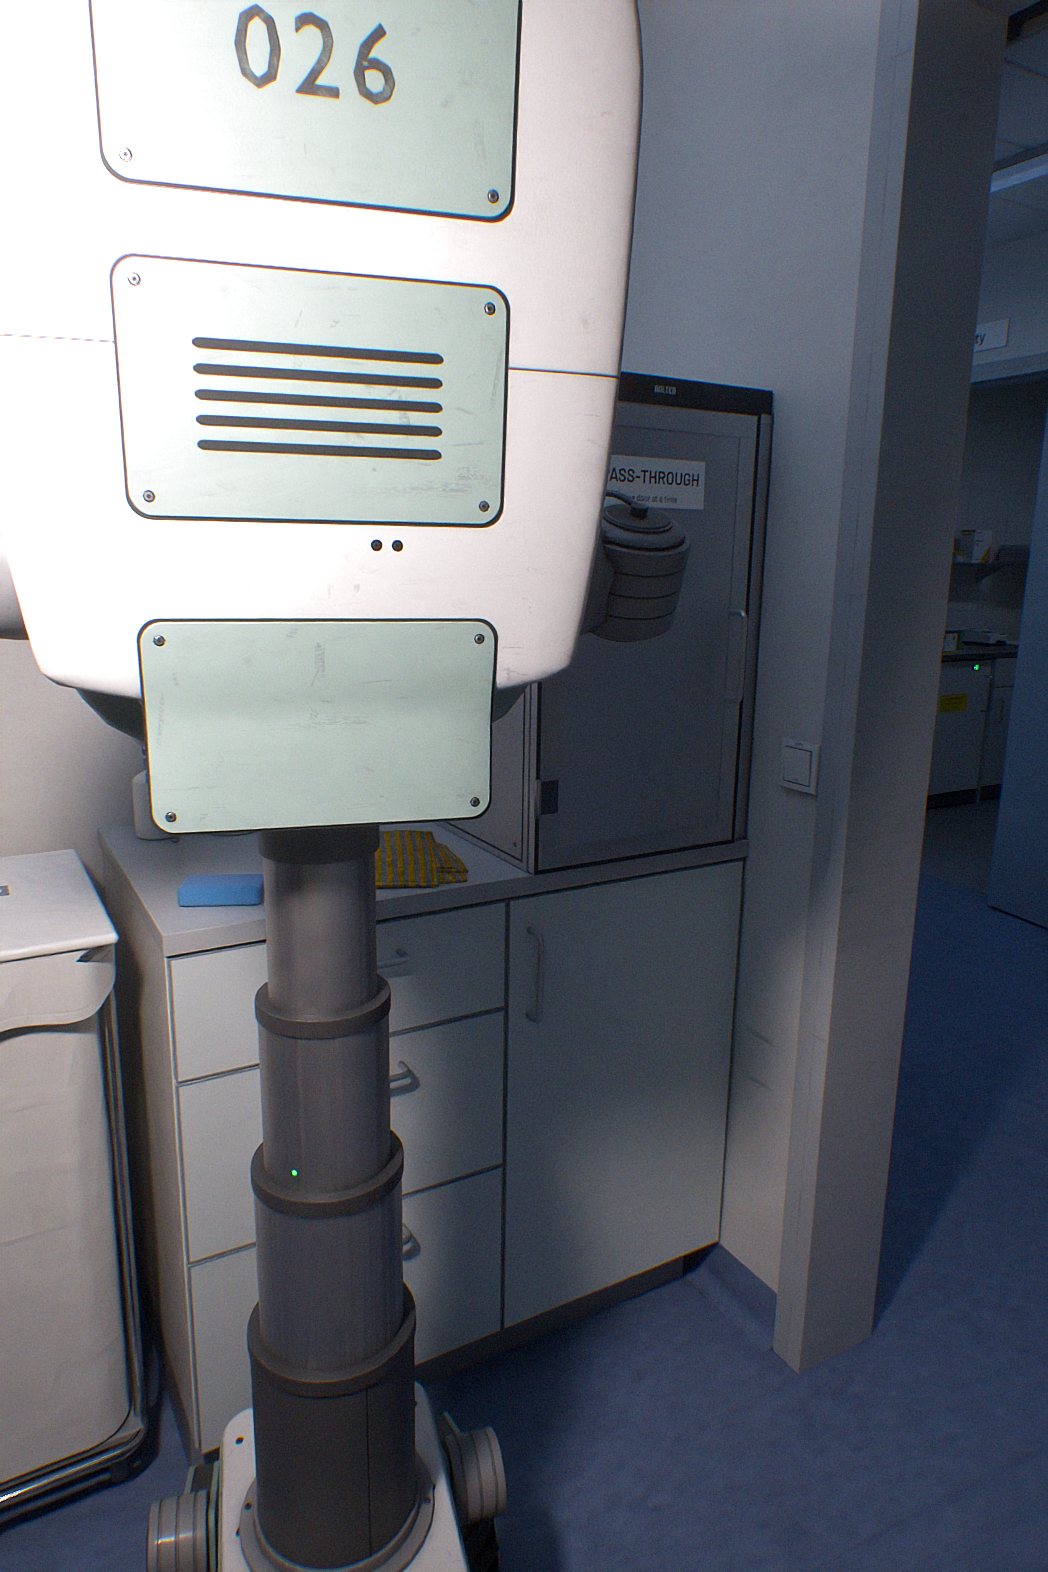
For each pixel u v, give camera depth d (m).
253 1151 1.378
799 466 1.552
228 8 0.595
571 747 1.495
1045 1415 1.650
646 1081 1.723
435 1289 1.582
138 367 0.641
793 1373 1.728
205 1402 1.416
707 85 1.647
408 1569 0.974
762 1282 1.805
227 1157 1.360
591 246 0.695
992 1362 1.758
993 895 4.103
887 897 1.598
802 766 1.587
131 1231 1.425
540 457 0.729
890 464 1.417
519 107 0.655
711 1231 1.882
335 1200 0.883
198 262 0.633
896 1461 1.561
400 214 0.656
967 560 6.178
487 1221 1.608
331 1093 0.873
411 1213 1.530
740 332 1.635
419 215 0.659
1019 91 2.639
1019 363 3.863
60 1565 1.381
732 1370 1.732
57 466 0.648
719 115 1.630
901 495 1.440
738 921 1.760
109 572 0.676
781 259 1.544
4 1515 1.451
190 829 0.741
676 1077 1.758
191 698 0.718
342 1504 0.941
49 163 0.598
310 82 0.618
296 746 0.748
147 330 0.636
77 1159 1.330
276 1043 0.871
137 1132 1.692
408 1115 1.493
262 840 0.850
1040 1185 2.267
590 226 0.691
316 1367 0.918
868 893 1.573
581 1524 1.451
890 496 1.429
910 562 1.476
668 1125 1.771
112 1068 1.365
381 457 0.697
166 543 0.679
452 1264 1.589
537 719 1.455
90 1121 1.344
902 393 1.402
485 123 0.651
